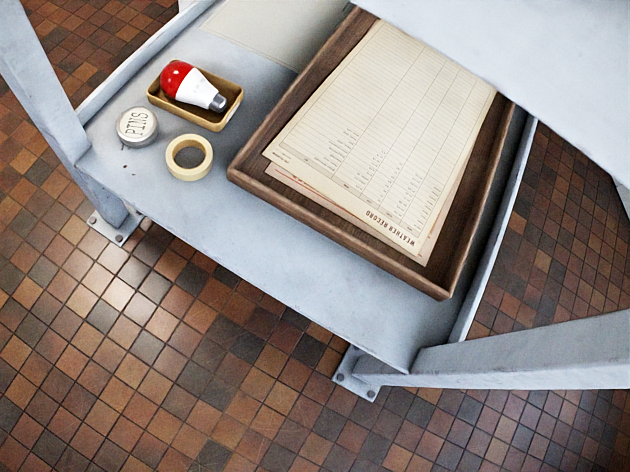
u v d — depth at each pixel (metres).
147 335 0.763
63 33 0.957
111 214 0.748
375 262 0.576
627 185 0.133
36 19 0.957
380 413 0.798
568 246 1.037
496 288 0.946
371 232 0.591
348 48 0.708
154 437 0.700
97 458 0.664
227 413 0.744
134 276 0.796
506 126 0.687
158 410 0.719
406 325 0.565
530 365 0.309
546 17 0.103
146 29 1.007
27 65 0.365
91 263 0.785
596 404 0.894
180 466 0.691
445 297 0.560
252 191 0.575
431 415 0.815
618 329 0.237
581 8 0.095
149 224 0.837
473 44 0.124
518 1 0.104
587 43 0.102
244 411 0.751
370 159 0.631
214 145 0.600
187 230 0.550
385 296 0.573
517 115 0.753
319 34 0.718
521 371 0.320
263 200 0.583
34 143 0.842
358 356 0.822
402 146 0.652
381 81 0.692
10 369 0.681
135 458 0.679
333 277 0.568
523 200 1.054
